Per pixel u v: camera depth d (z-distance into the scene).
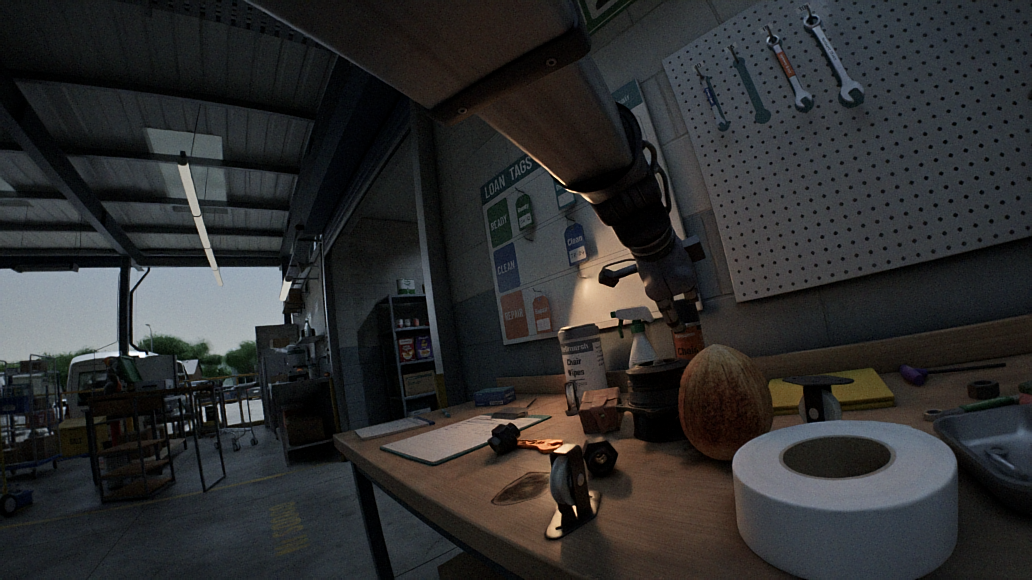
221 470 2.905
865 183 0.471
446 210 1.557
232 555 1.346
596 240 0.932
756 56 0.584
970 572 0.096
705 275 0.727
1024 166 0.283
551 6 0.097
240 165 4.065
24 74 1.558
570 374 0.835
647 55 0.788
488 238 1.296
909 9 0.364
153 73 2.292
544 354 1.114
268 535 1.594
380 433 0.773
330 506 2.029
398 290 3.995
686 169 0.745
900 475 0.141
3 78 1.411
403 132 1.738
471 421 0.804
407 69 0.115
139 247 5.424
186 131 3.174
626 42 0.830
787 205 0.578
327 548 1.479
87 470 2.684
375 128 2.020
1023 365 0.264
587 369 0.815
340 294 3.443
